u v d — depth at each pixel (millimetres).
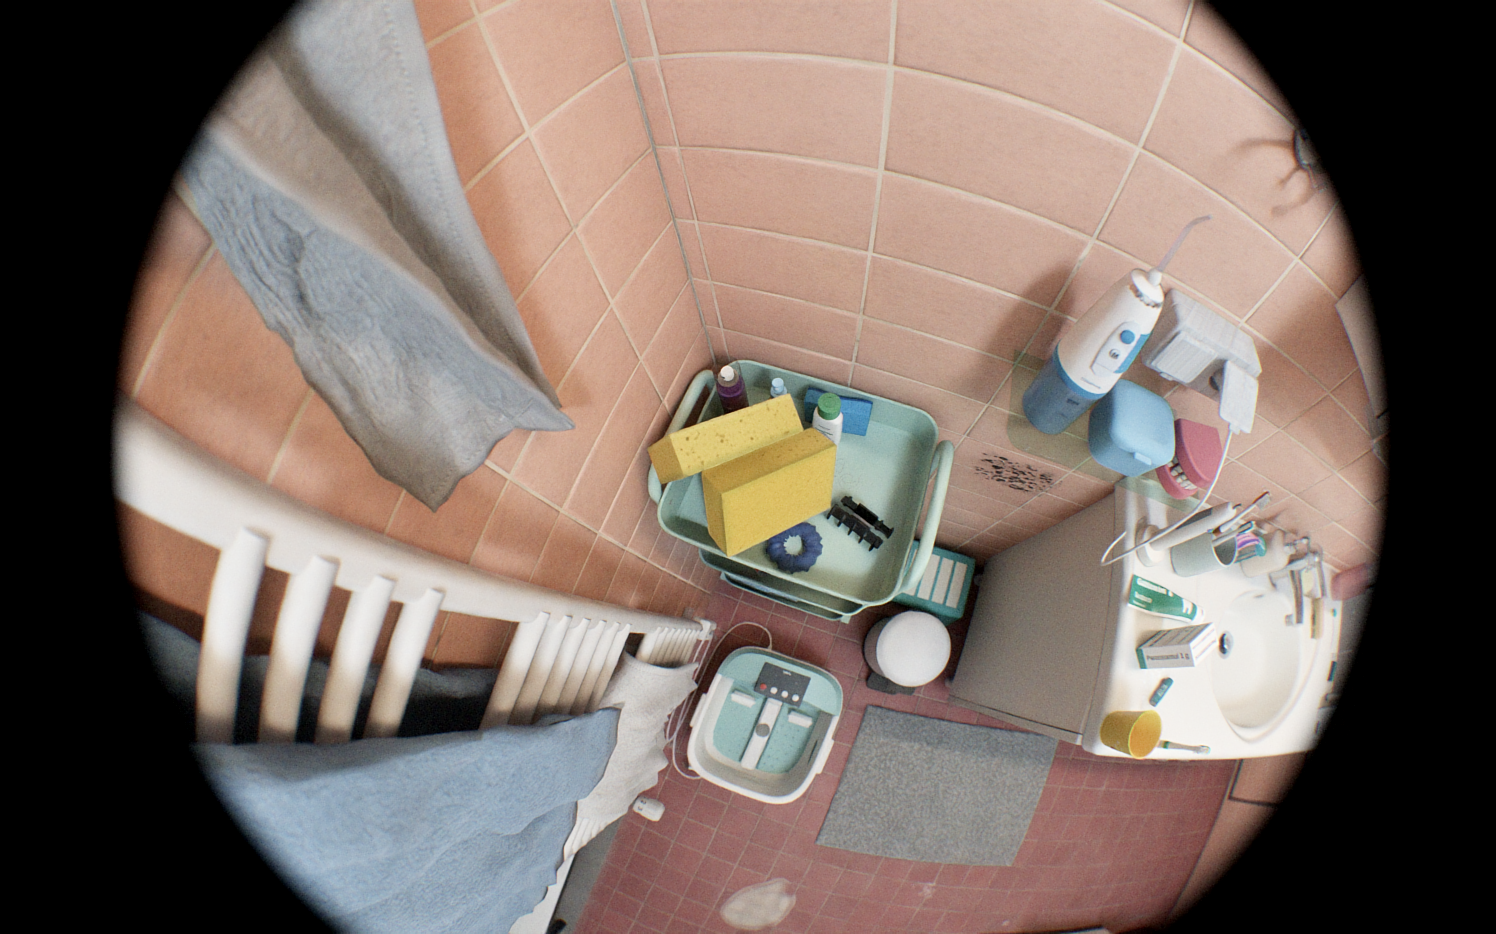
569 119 273
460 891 167
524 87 218
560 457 429
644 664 576
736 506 521
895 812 970
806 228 429
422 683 242
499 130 221
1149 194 219
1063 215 285
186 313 76
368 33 76
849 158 334
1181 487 336
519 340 277
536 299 327
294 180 69
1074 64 170
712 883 919
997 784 956
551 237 315
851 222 400
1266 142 105
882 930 781
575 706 421
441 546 296
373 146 123
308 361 155
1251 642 463
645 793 1065
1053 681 575
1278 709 309
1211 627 323
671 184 430
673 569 882
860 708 1128
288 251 120
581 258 361
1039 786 922
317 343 157
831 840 954
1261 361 252
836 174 354
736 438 525
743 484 511
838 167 347
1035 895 733
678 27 254
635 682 565
